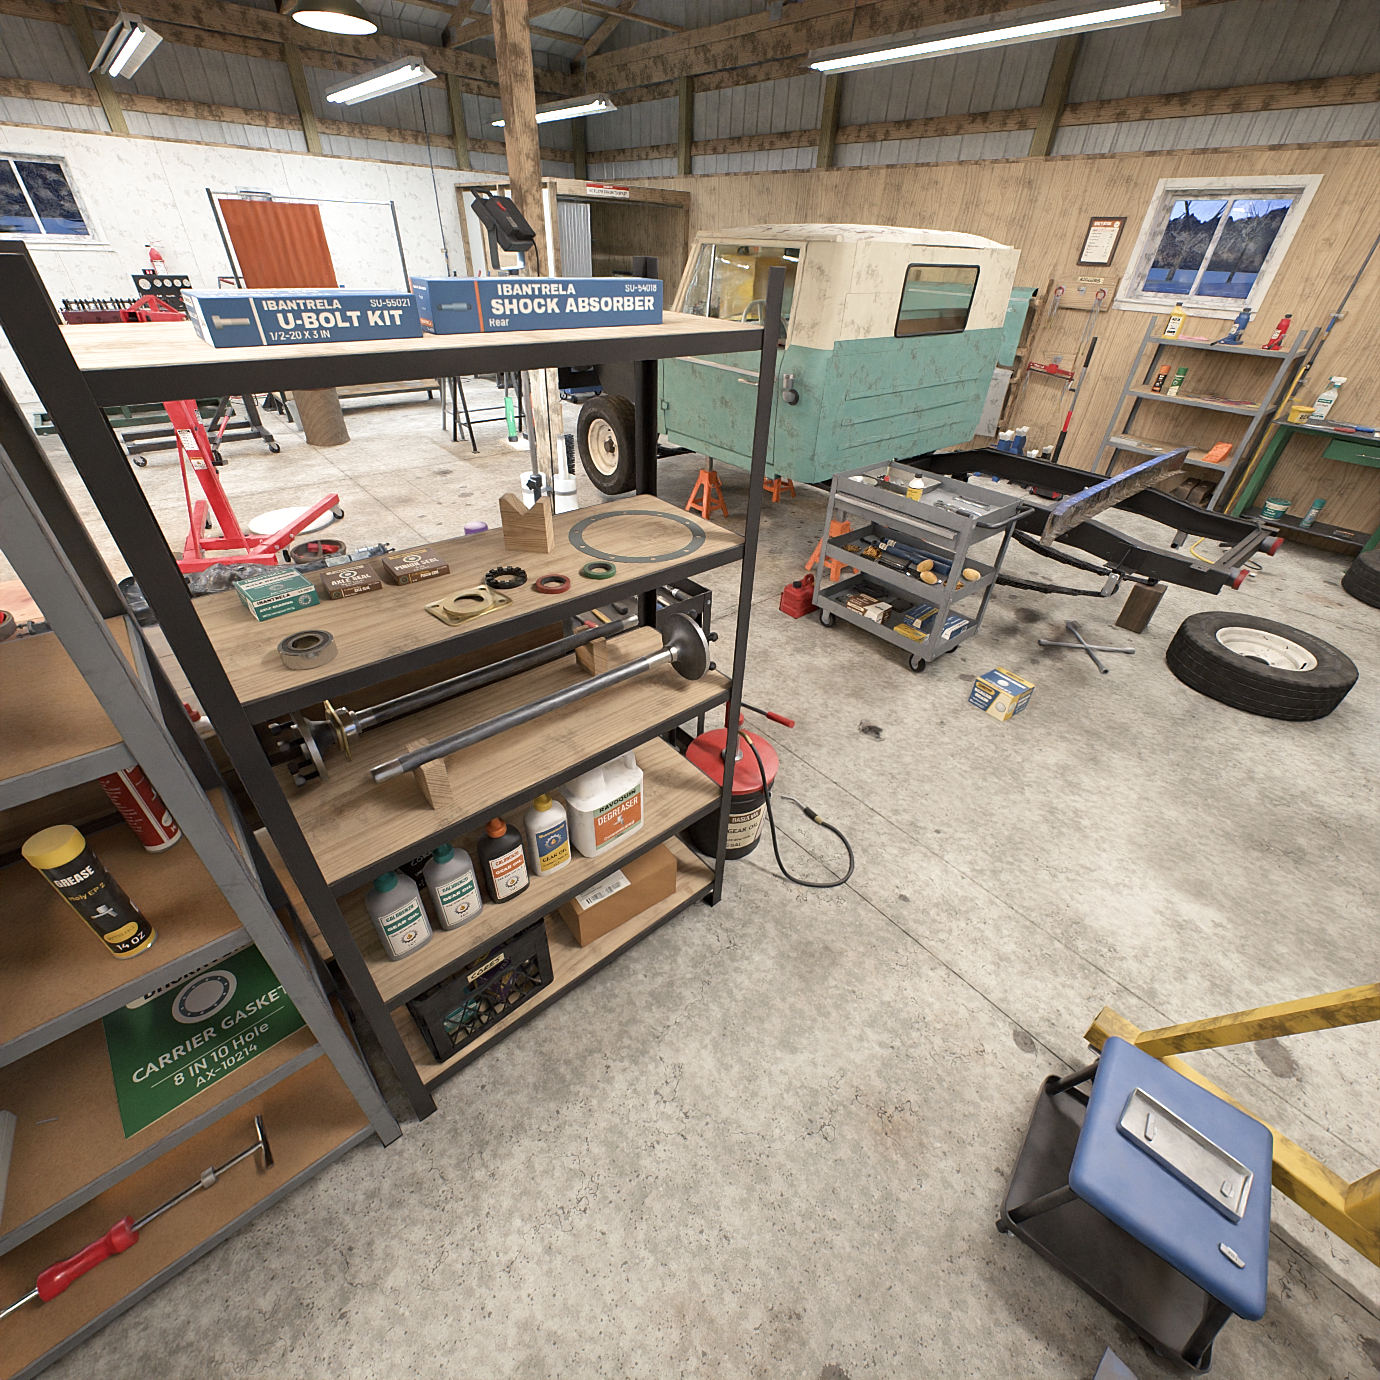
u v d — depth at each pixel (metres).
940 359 3.746
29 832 1.081
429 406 7.658
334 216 8.028
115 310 5.015
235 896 0.936
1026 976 1.897
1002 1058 1.701
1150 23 4.695
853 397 3.378
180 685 1.474
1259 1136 1.232
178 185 7.042
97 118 6.557
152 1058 1.162
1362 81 4.050
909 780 2.578
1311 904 2.151
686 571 1.250
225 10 6.685
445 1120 1.533
